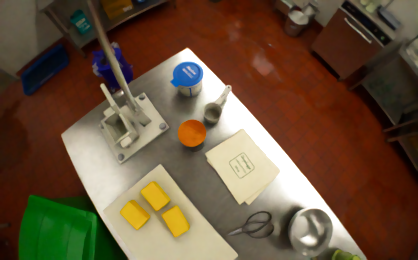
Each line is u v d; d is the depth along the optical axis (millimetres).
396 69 1484
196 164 653
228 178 634
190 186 628
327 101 1754
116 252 877
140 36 1905
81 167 623
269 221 601
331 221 528
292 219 555
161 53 1831
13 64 1480
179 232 523
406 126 1514
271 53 1902
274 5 2051
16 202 1260
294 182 647
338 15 1297
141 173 632
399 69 1450
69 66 1756
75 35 1663
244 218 602
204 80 760
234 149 666
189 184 630
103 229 717
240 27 2008
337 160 1561
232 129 699
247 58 1857
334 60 1667
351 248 568
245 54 1874
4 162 1367
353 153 1591
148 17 2015
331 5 1692
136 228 518
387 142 1653
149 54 1823
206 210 606
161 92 734
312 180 1495
